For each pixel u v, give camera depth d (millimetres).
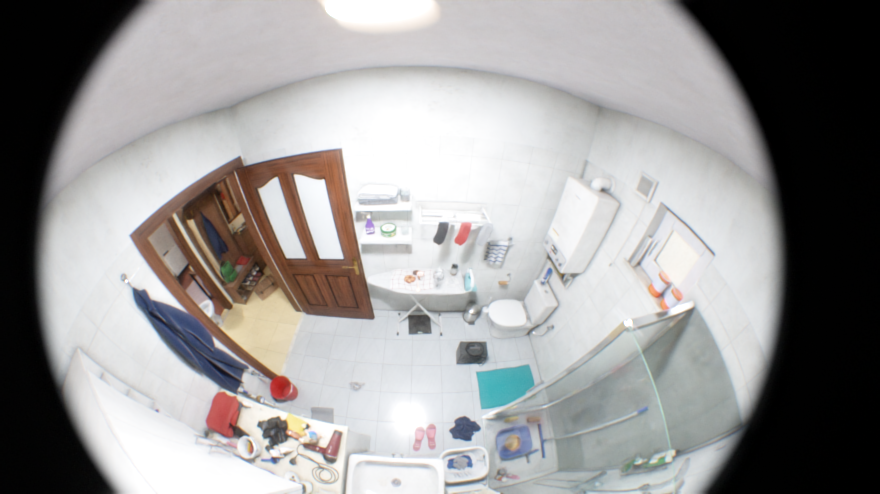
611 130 949
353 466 890
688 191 439
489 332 2522
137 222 518
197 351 884
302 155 1313
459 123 1285
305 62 634
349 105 1205
